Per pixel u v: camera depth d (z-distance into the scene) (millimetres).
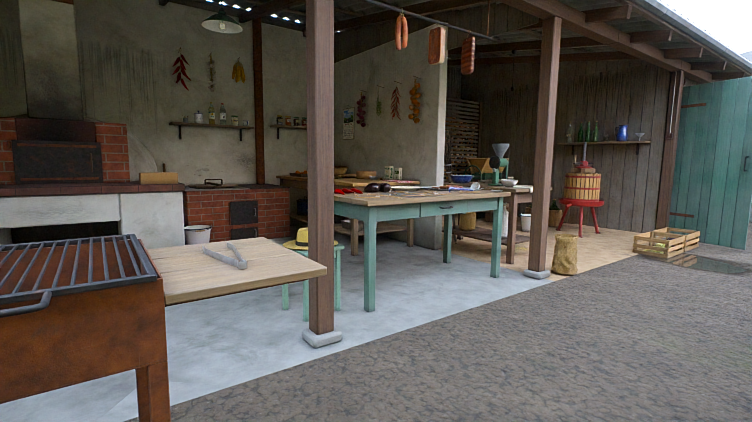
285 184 5488
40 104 2955
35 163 2950
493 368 1904
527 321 2472
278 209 4946
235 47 5169
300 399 1639
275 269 826
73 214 2851
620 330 2356
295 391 1695
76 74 3062
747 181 4467
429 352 2055
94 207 2921
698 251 4523
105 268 673
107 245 938
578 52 5653
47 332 576
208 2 4906
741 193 4523
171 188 3193
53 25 2952
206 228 4124
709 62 4877
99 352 617
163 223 3207
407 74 4584
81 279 915
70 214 2840
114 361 631
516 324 2424
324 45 1949
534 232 3378
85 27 4230
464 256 4137
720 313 2645
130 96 4537
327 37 1954
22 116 3234
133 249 971
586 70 5845
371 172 4856
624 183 5521
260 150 5351
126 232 3059
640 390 1734
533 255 3400
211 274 784
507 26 3515
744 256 4304
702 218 4899
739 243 4556
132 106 4558
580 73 5919
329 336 2115
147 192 3122
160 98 4718
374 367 1900
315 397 1654
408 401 1634
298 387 1725
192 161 5004
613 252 4410
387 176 4750
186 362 1920
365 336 2228
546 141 3240
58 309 581
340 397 1656
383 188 3083
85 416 1511
